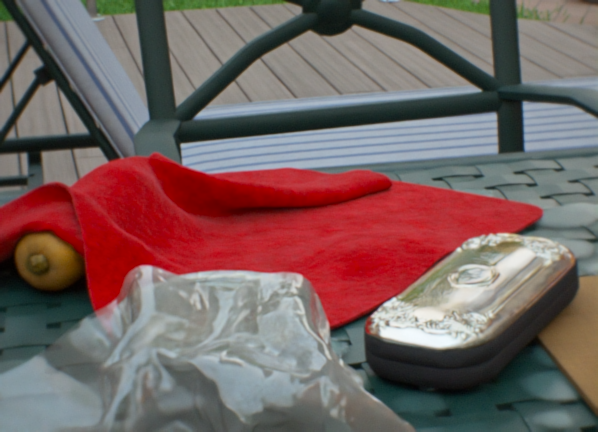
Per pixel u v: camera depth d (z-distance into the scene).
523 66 4.784
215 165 2.459
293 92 4.545
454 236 0.984
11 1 2.194
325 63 4.933
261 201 1.036
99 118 2.279
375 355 0.773
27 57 5.183
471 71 1.724
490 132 2.583
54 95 4.601
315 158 2.460
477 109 1.729
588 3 6.123
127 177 0.972
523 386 0.770
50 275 0.904
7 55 5.237
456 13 5.742
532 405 0.750
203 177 1.017
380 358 0.770
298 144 2.546
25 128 4.210
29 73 4.924
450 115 1.724
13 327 0.875
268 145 2.549
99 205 0.940
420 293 0.803
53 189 0.933
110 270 0.898
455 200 1.071
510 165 1.171
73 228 0.903
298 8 5.973
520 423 0.732
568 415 0.736
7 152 2.856
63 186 0.922
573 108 2.729
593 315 0.846
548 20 5.700
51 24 2.210
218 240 1.001
